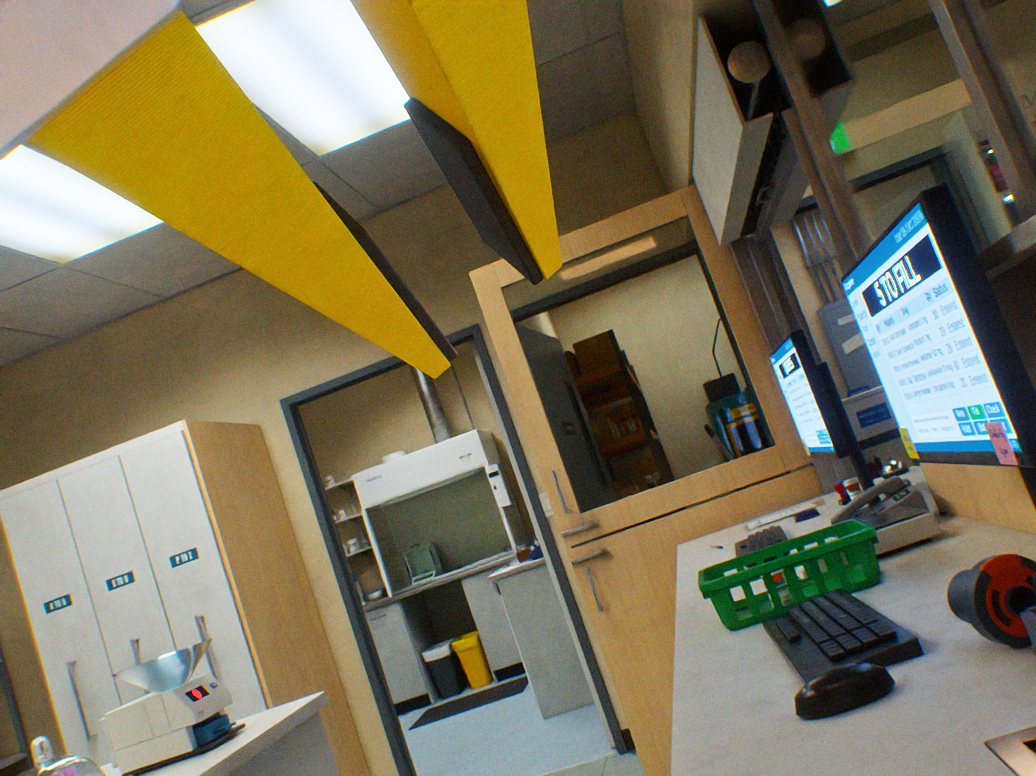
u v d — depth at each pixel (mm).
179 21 90
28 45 80
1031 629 910
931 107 4424
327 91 3443
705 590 1579
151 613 4074
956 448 1258
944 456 1335
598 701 4609
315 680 4439
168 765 2375
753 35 2439
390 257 4810
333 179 4239
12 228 3631
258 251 112
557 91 4150
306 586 4710
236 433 4567
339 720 4531
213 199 104
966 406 1152
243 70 3117
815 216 7996
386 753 4645
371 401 8529
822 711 985
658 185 4610
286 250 115
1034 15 4376
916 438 1448
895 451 7767
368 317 131
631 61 3993
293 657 4310
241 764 2224
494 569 7564
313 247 117
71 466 4202
